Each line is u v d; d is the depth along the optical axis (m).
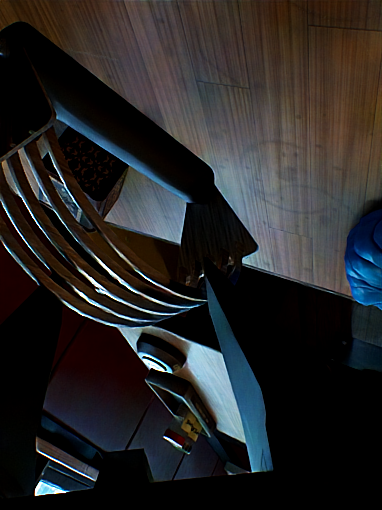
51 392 1.334
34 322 0.163
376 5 0.199
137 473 0.119
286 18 0.221
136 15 0.259
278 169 0.305
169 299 0.188
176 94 0.293
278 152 0.293
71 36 0.294
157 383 0.891
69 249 0.166
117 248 0.159
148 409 1.926
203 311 0.775
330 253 0.353
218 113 0.289
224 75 0.264
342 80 0.233
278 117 0.270
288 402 0.121
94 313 0.190
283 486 0.117
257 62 0.247
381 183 0.275
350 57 0.222
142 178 0.388
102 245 1.166
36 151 0.159
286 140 0.282
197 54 0.261
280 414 0.120
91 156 0.368
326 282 0.388
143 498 0.121
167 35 0.260
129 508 0.108
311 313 2.062
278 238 0.368
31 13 0.294
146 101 0.311
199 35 0.250
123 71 0.298
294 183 0.309
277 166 0.303
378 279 0.294
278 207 0.337
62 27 0.292
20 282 1.116
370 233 0.282
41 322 0.169
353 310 1.881
